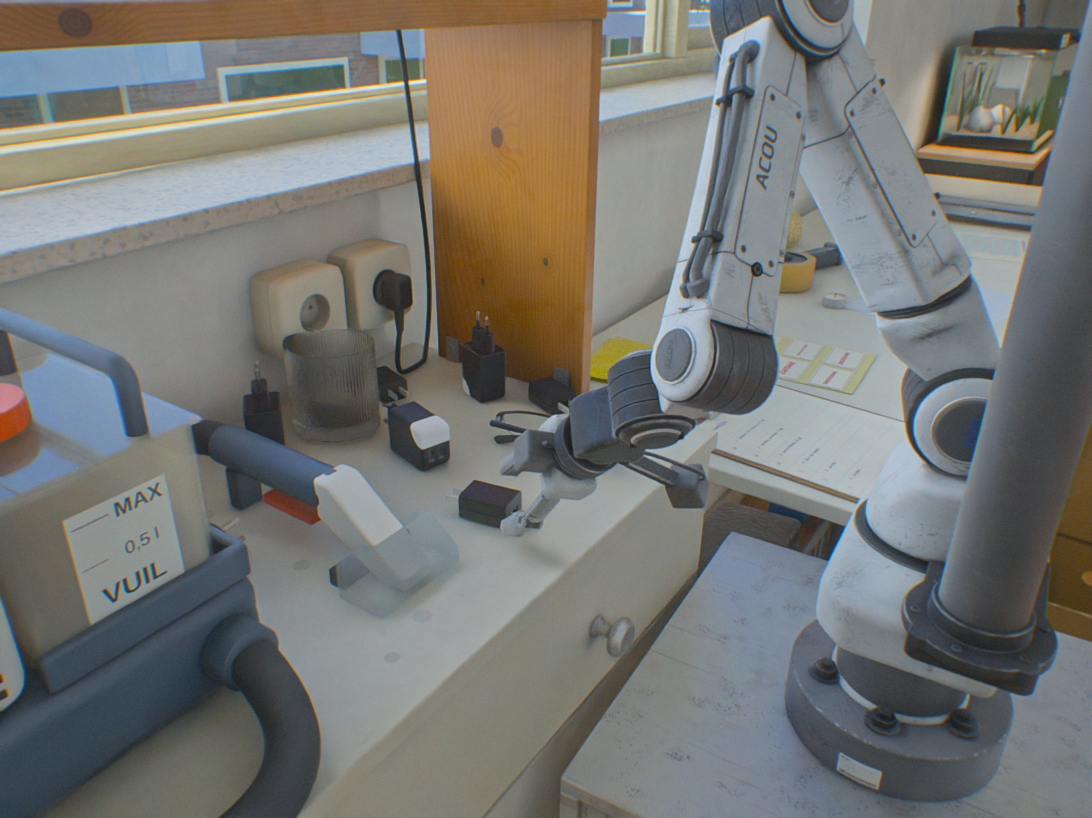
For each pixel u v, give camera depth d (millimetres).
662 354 464
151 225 706
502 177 880
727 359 447
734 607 855
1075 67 414
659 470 597
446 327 999
